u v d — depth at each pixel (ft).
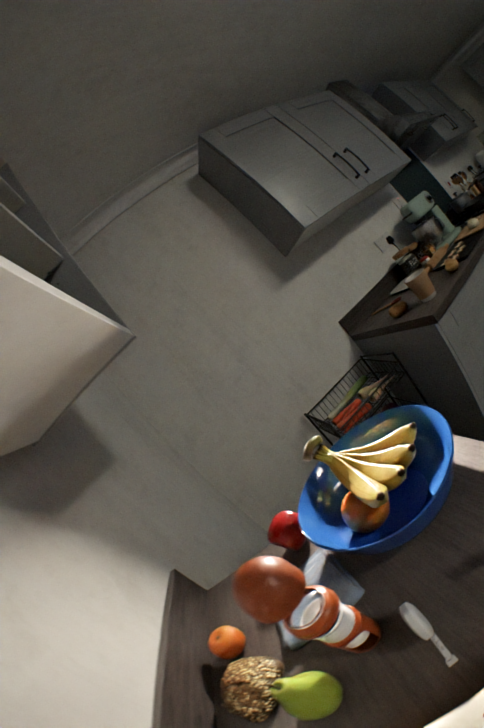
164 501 2.469
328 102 3.565
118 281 3.972
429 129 4.155
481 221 3.301
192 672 0.794
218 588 1.568
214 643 0.935
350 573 1.045
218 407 4.247
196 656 0.926
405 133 3.685
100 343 1.175
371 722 0.310
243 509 4.307
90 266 3.880
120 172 3.313
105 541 1.342
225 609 1.326
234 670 0.737
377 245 4.727
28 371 0.773
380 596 0.821
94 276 3.897
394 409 1.441
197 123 3.384
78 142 2.198
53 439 1.662
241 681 0.659
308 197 3.445
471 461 1.023
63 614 0.672
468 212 3.914
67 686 0.357
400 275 4.767
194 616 1.247
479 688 0.210
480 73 3.015
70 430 1.968
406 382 4.099
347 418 3.736
